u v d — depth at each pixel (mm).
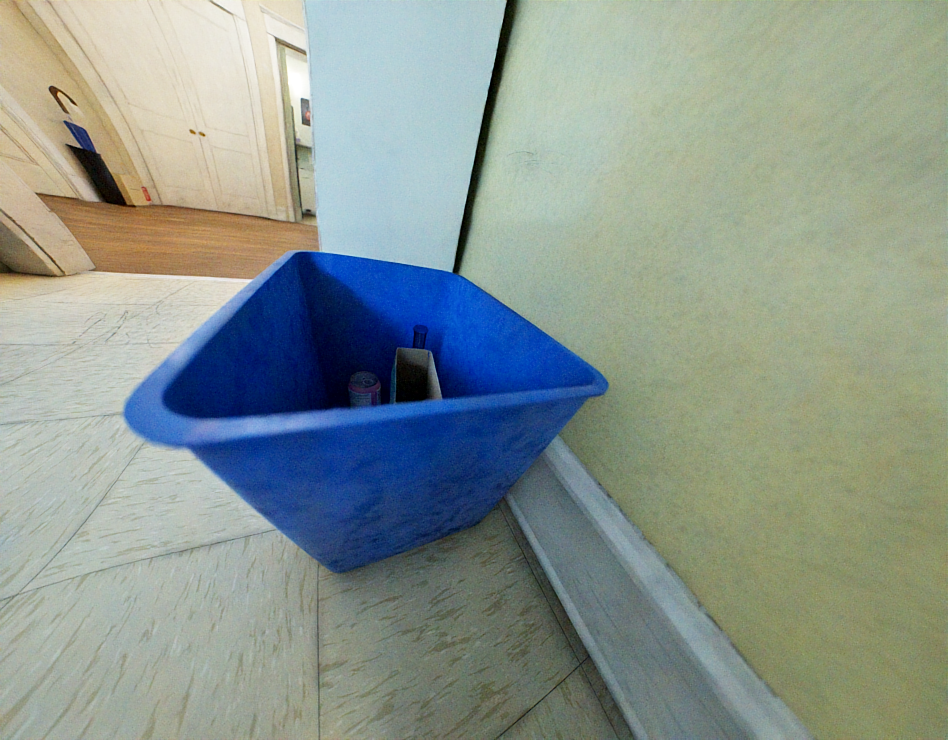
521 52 318
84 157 1804
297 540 179
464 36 300
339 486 143
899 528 103
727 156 148
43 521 240
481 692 231
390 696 214
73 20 1774
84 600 204
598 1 209
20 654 179
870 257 105
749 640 155
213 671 195
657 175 192
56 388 373
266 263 1298
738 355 160
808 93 115
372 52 280
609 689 249
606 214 241
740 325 157
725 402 169
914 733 108
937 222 92
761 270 143
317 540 187
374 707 205
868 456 110
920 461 98
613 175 228
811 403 128
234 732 172
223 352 135
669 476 208
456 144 393
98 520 254
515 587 325
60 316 531
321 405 423
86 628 193
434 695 222
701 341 180
